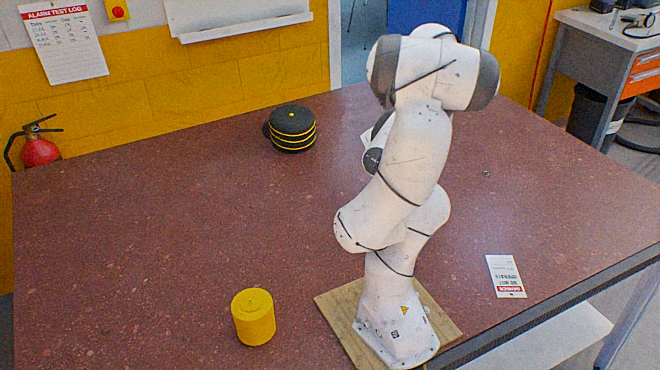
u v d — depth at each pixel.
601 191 1.624
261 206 1.589
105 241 1.475
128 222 1.539
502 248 1.429
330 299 1.282
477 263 1.385
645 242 1.441
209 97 2.211
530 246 1.434
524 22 2.802
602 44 2.681
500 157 1.781
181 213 1.568
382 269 1.067
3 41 1.751
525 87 3.122
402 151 0.806
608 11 2.797
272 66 2.262
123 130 2.123
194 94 2.172
